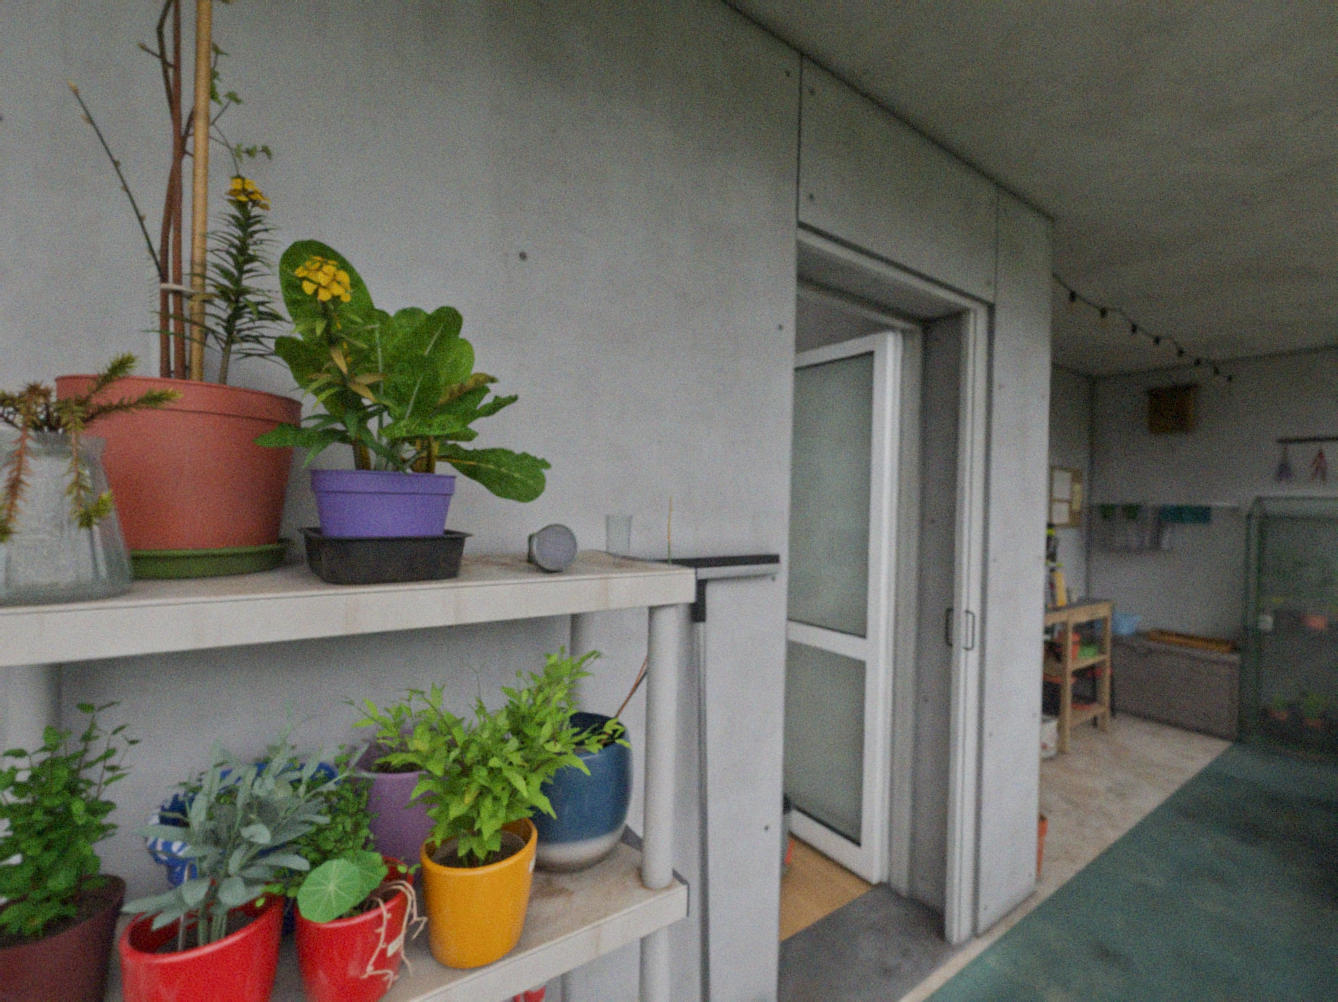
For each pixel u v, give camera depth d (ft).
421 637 3.094
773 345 4.540
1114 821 9.041
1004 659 6.754
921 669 7.119
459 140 3.161
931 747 6.997
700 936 3.940
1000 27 4.374
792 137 4.620
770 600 4.570
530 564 2.681
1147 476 14.841
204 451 2.023
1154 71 4.772
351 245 2.875
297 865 1.774
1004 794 6.810
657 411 3.930
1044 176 6.320
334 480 1.997
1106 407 15.580
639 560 2.942
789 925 6.644
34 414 1.477
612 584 2.421
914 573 7.111
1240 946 6.477
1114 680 13.977
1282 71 4.738
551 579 2.273
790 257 4.631
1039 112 5.301
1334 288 9.228
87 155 2.337
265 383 2.686
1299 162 5.954
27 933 1.774
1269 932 6.706
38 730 2.121
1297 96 5.017
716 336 4.212
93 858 1.932
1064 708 11.535
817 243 4.909
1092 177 6.316
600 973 3.753
